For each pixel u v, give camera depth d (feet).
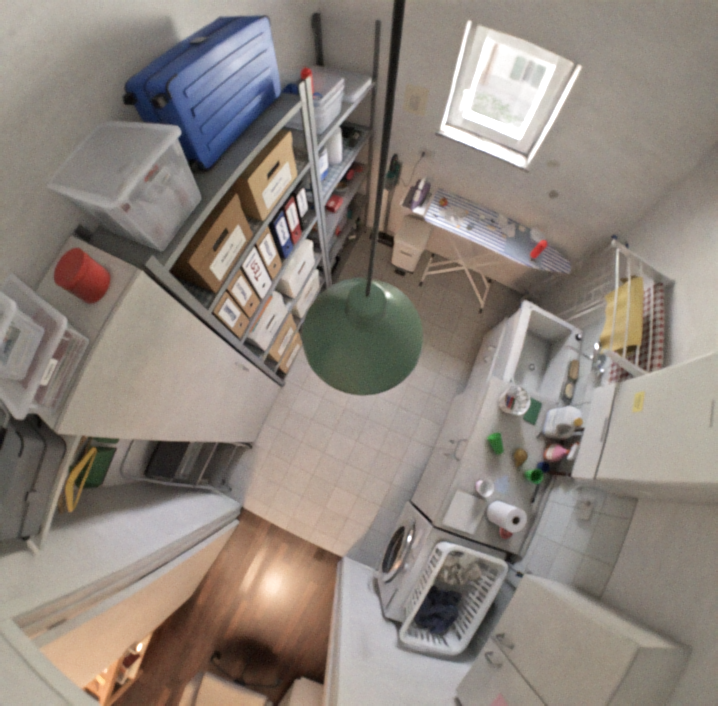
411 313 1.785
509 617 3.026
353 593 5.581
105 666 3.144
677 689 1.002
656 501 2.653
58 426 2.119
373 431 8.442
